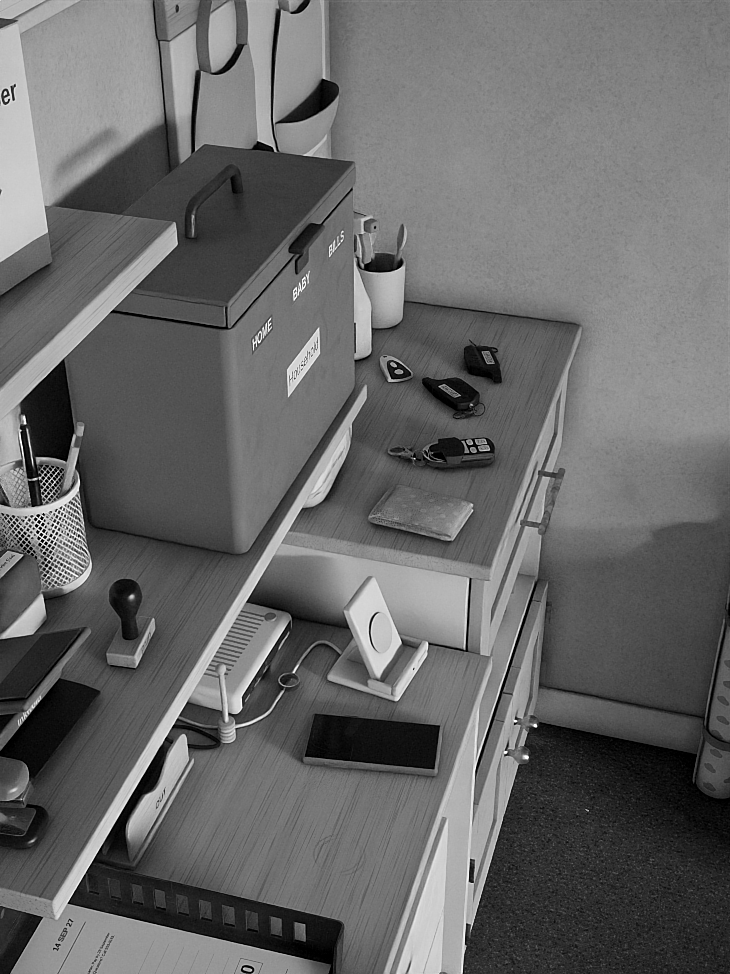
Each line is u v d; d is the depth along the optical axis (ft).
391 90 6.537
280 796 4.880
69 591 3.954
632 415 7.122
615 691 8.179
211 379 3.763
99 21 4.282
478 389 6.366
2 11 3.694
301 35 5.841
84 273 3.156
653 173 6.389
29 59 3.918
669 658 7.925
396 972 4.350
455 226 6.827
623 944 7.092
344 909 4.471
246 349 3.792
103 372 3.866
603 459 7.316
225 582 3.999
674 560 7.542
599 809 7.859
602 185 6.492
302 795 4.881
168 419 3.886
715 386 6.895
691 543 7.449
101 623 3.844
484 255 6.868
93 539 4.173
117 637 3.714
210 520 4.047
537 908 7.281
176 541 4.137
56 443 4.467
